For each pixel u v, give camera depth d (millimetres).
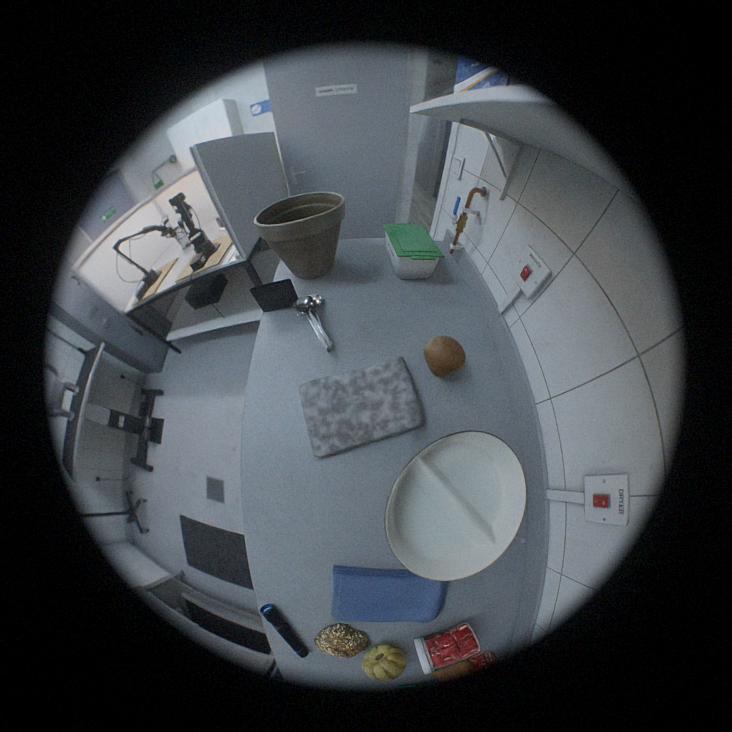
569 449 207
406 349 429
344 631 150
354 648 119
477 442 314
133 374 1197
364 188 1140
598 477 123
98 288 456
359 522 283
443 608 179
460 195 452
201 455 1087
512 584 178
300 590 208
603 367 150
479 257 463
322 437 331
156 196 700
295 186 1062
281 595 197
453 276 540
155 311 1264
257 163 651
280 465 327
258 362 420
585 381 187
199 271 764
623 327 109
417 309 478
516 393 357
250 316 1332
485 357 419
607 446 128
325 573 232
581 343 193
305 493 305
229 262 773
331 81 337
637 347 88
